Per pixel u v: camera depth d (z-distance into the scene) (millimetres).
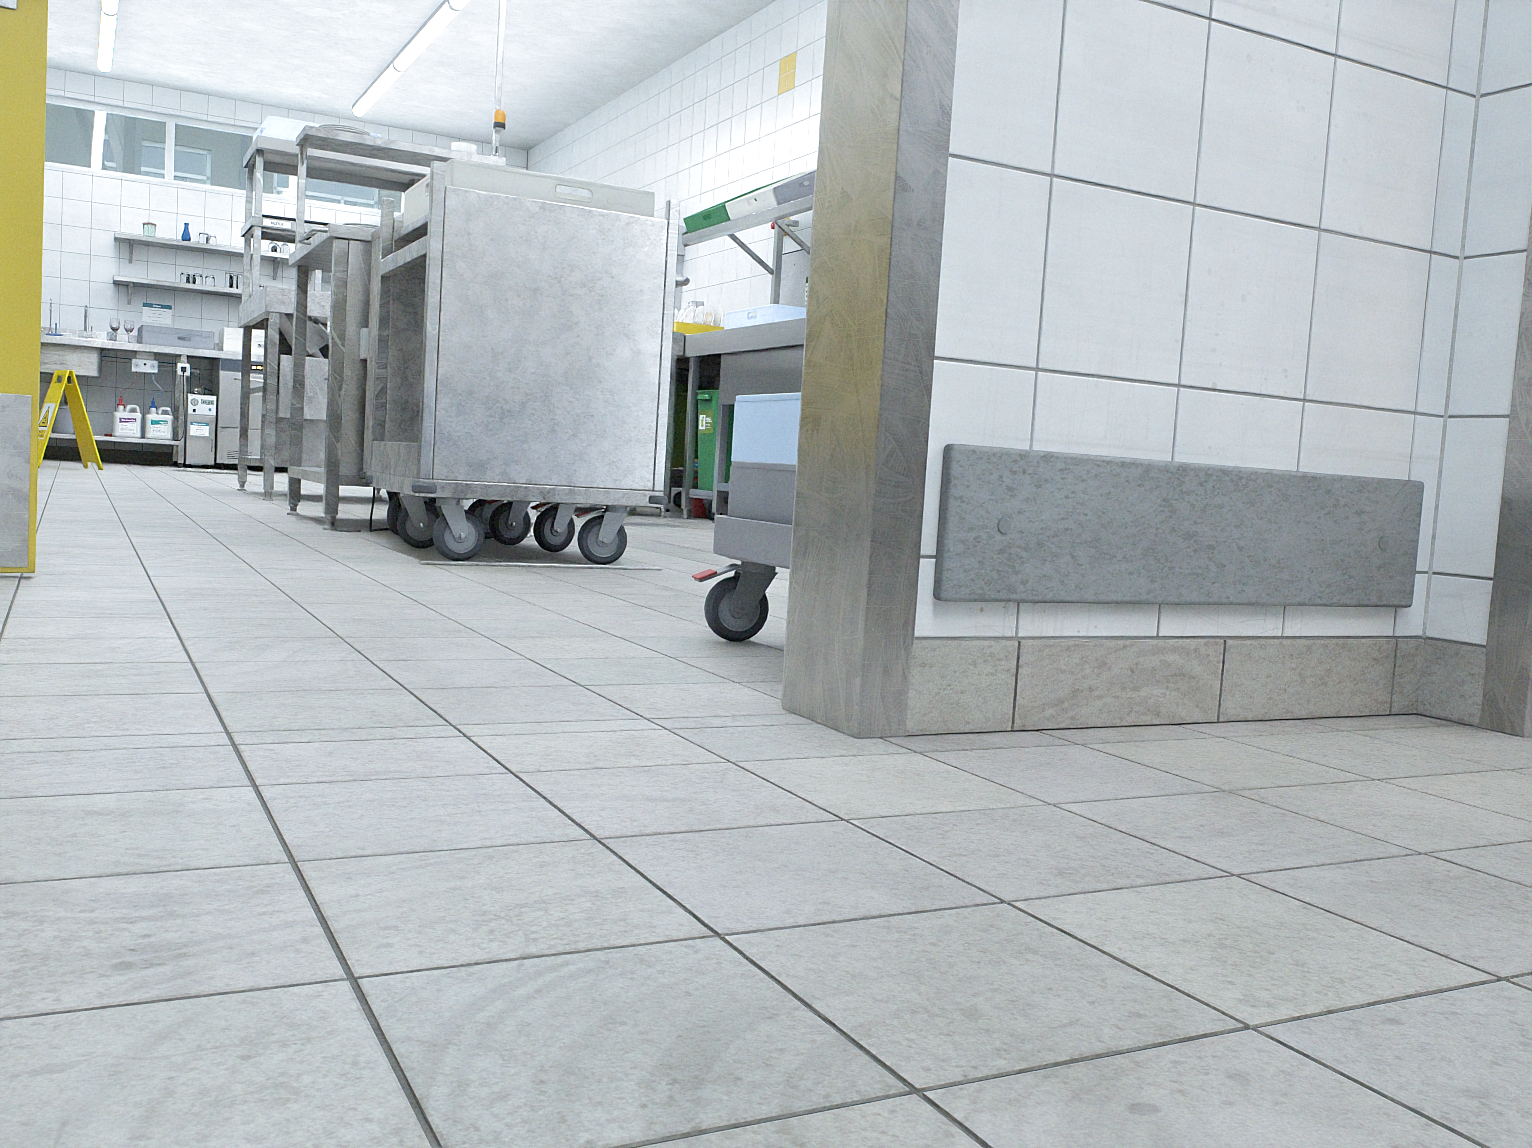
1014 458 1377
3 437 2232
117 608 1958
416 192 3341
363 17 8432
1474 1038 672
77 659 1508
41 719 1190
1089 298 1427
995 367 1380
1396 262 1642
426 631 1923
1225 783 1238
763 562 1901
